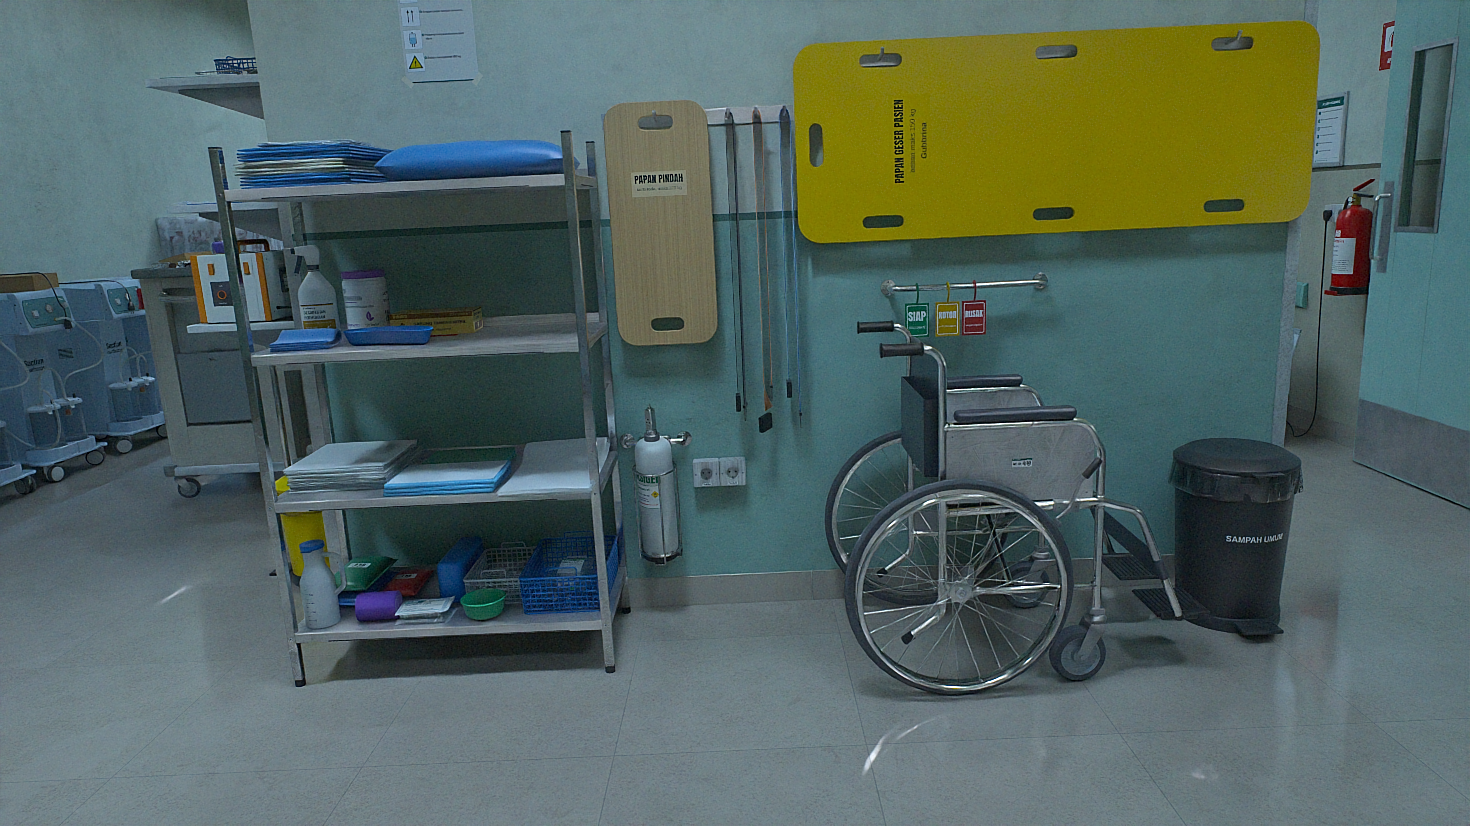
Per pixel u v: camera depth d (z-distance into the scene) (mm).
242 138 8112
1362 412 4184
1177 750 2148
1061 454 2357
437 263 2827
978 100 2690
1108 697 2386
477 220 2801
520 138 2751
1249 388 2922
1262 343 2892
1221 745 2160
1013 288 2852
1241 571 2651
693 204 2739
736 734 2298
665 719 2380
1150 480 2984
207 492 4652
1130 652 2613
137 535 4036
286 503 2523
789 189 2786
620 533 2960
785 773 2131
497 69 2710
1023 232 2764
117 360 5696
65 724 2493
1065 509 2363
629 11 2678
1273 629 2618
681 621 2943
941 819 1948
